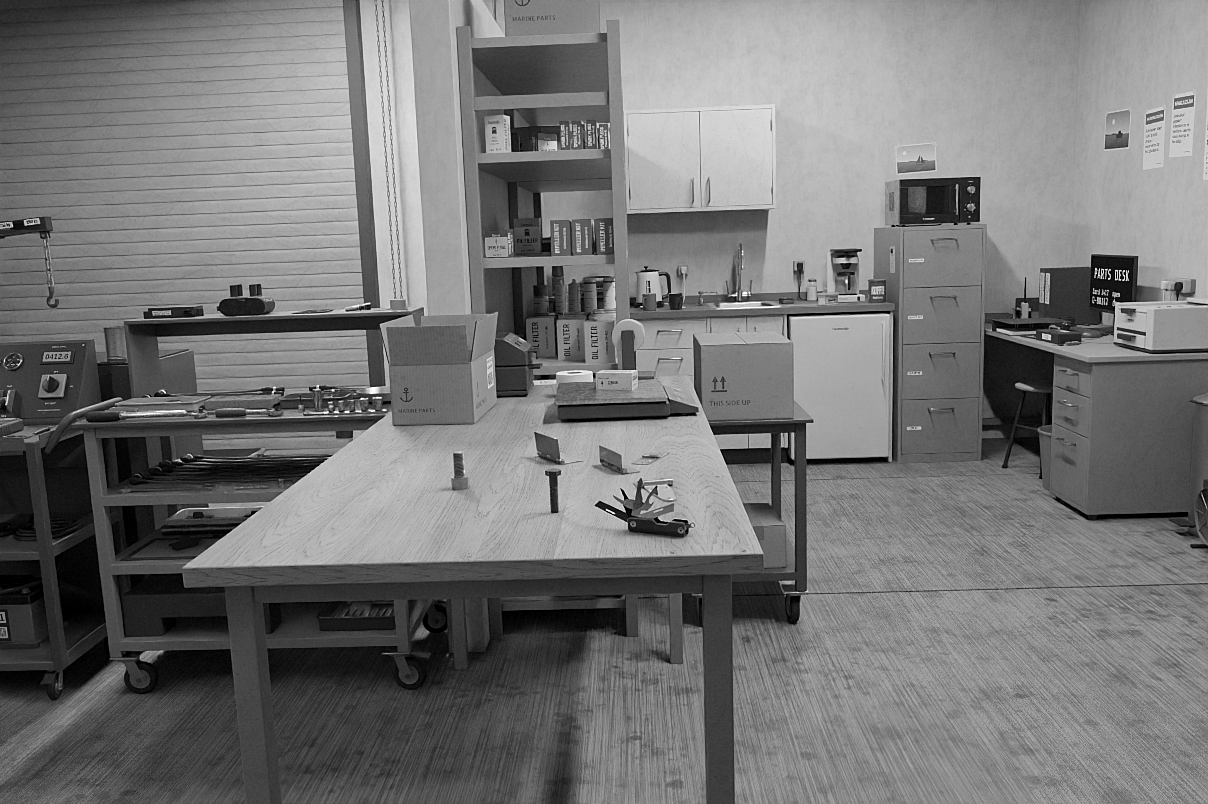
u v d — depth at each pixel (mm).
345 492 1828
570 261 3315
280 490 3029
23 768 2723
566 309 4290
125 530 3625
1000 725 2769
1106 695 2919
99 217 6312
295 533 1578
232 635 1484
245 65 6141
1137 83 5375
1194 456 4321
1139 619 3461
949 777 2518
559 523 1581
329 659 3377
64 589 3549
